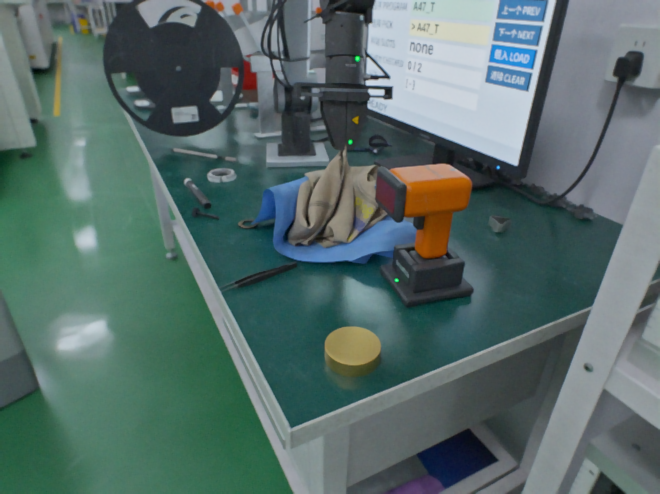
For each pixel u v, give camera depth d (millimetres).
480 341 520
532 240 739
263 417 1115
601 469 477
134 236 2299
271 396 444
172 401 1380
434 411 737
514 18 686
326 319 550
